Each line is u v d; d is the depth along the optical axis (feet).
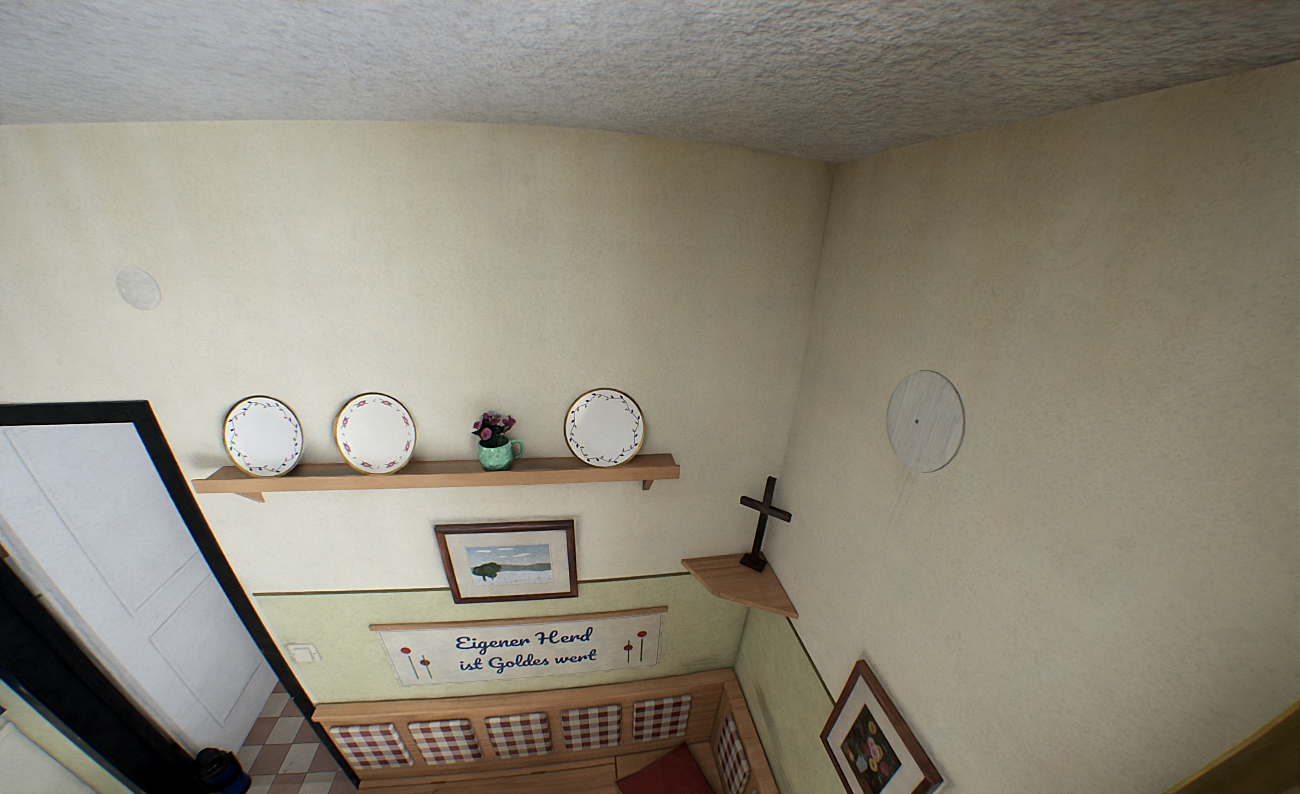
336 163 2.170
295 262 2.343
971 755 1.750
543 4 1.023
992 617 1.698
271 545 3.139
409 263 2.501
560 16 1.087
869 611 2.558
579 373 3.053
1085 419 1.333
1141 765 1.112
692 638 4.618
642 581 4.066
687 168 2.582
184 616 5.055
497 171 2.380
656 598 4.210
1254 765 0.777
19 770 3.403
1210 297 0.977
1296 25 0.662
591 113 2.050
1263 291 0.870
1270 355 0.866
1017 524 1.599
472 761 4.794
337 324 2.557
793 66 1.323
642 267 2.812
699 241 2.805
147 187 1.981
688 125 2.187
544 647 4.224
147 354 2.347
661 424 3.363
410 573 3.526
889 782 2.215
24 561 3.327
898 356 2.292
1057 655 1.408
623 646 4.439
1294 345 0.823
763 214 2.799
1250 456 0.910
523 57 1.370
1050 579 1.453
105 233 2.018
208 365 2.469
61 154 1.808
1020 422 1.584
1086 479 1.332
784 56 1.256
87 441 3.936
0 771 3.248
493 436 2.969
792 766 3.483
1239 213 0.900
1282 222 0.824
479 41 1.239
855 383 2.699
